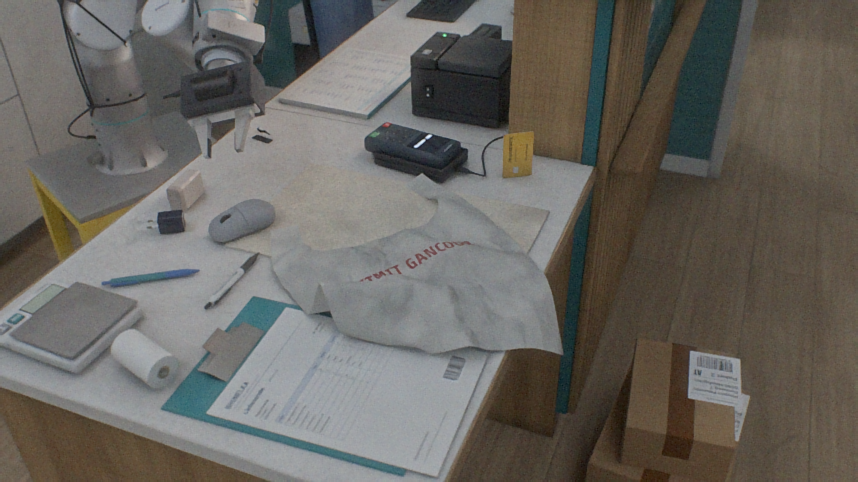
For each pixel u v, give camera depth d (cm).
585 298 164.1
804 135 307.6
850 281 235.0
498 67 150.8
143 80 286.9
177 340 109.9
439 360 105.2
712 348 213.2
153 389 102.5
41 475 122.2
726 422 154.7
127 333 104.3
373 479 90.4
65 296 112.9
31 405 110.9
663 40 213.2
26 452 119.8
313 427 96.3
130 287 119.6
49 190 179.3
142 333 111.2
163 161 186.4
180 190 133.4
